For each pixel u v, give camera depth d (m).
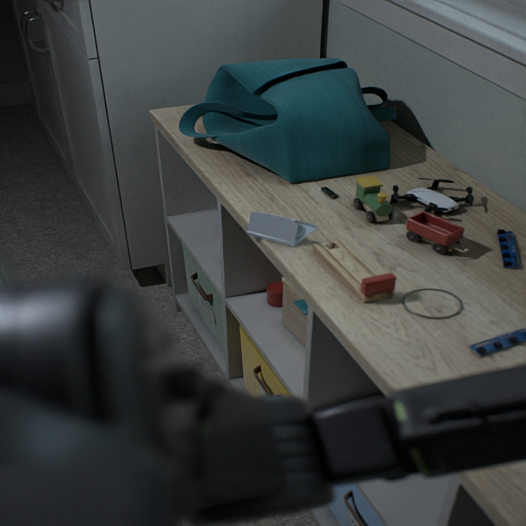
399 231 1.172
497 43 1.134
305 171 1.286
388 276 1.013
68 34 1.640
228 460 0.375
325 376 1.176
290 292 1.312
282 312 1.376
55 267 2.067
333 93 1.292
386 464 0.520
